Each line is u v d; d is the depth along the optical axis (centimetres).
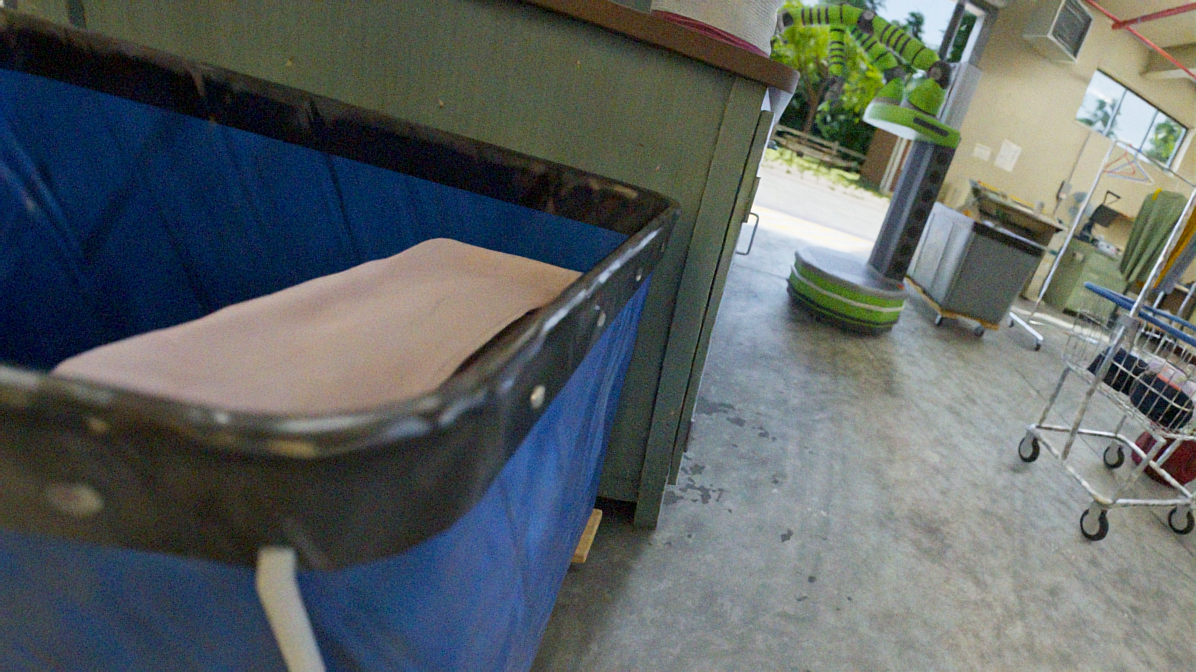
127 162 37.1
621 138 57.0
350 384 23.2
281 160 41.2
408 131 43.5
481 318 32.5
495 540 20.8
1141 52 476.1
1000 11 431.3
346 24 44.4
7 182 33.2
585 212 51.3
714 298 67.9
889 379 187.2
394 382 24.8
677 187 61.2
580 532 56.0
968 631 86.7
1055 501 144.3
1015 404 211.2
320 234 44.9
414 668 17.8
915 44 176.4
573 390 30.7
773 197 545.6
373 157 43.5
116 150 36.5
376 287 32.2
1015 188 514.7
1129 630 100.1
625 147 57.6
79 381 8.6
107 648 12.1
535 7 48.6
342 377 23.1
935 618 87.2
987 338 301.3
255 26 42.1
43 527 9.6
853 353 198.4
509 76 51.0
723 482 101.8
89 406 8.4
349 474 11.2
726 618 72.4
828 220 527.8
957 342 268.5
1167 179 551.1
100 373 16.1
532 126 53.9
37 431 8.0
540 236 51.4
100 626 11.6
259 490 10.4
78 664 12.2
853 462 127.2
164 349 19.0
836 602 83.2
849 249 410.2
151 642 12.3
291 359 22.8
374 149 43.3
